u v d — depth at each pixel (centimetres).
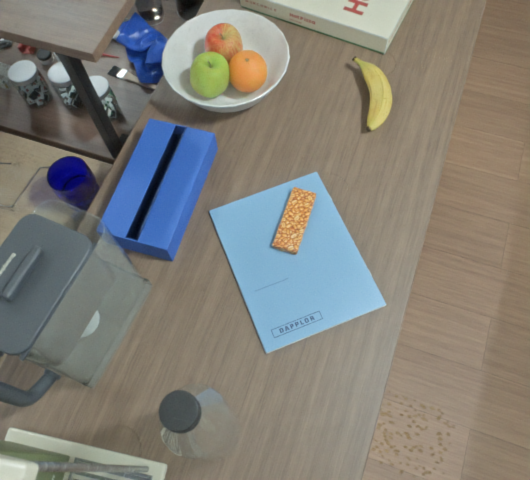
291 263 84.5
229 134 96.5
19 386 79.0
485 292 176.3
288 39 105.5
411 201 88.8
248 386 77.3
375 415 74.7
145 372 78.9
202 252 86.8
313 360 78.4
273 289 82.8
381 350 78.5
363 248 85.6
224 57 95.5
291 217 86.4
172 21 131.3
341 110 97.5
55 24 85.4
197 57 92.3
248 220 88.1
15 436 73.9
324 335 79.9
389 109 94.2
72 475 70.9
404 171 91.3
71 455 72.5
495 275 178.6
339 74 101.1
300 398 76.2
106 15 85.7
